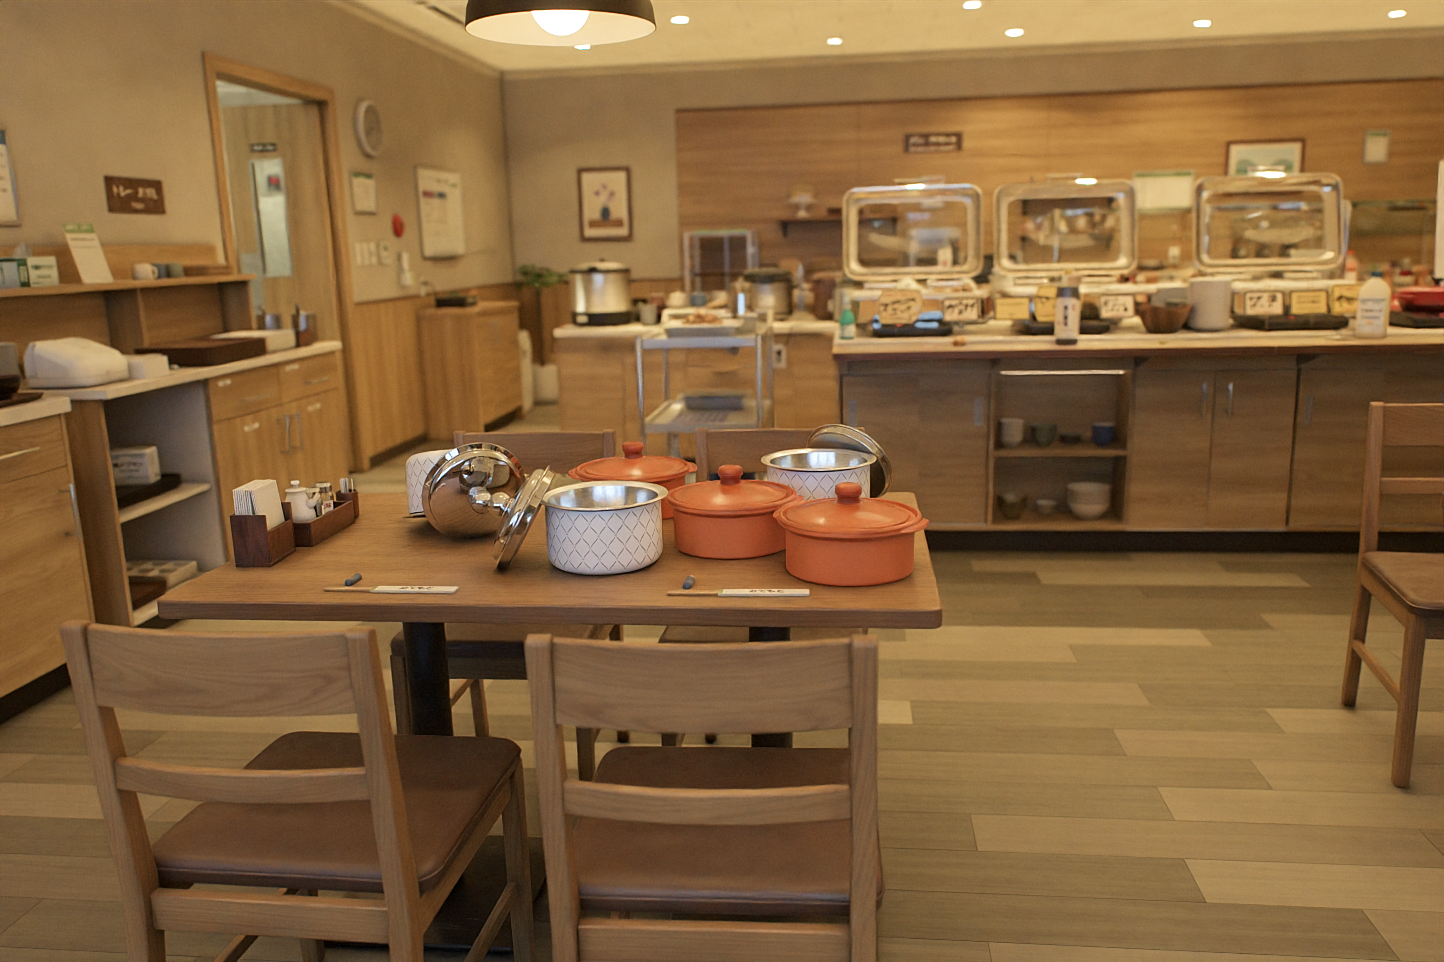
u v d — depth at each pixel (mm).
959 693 3078
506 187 9035
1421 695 2981
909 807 2472
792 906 1401
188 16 4708
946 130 8584
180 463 3995
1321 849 2261
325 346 4754
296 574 1834
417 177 7147
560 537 1776
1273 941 1975
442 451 2025
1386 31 8092
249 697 1339
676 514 1897
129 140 4322
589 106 8857
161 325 4479
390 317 6760
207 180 4844
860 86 8590
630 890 1419
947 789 2548
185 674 1344
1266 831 2334
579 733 2343
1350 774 2565
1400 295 4188
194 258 4705
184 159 4678
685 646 1247
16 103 3738
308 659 1329
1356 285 4094
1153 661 3267
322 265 6103
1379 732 2772
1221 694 3023
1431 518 4199
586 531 1752
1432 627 2414
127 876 1471
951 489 4387
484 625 2395
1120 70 8352
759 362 4365
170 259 4539
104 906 2181
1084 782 2562
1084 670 3215
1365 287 3945
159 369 3696
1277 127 8310
